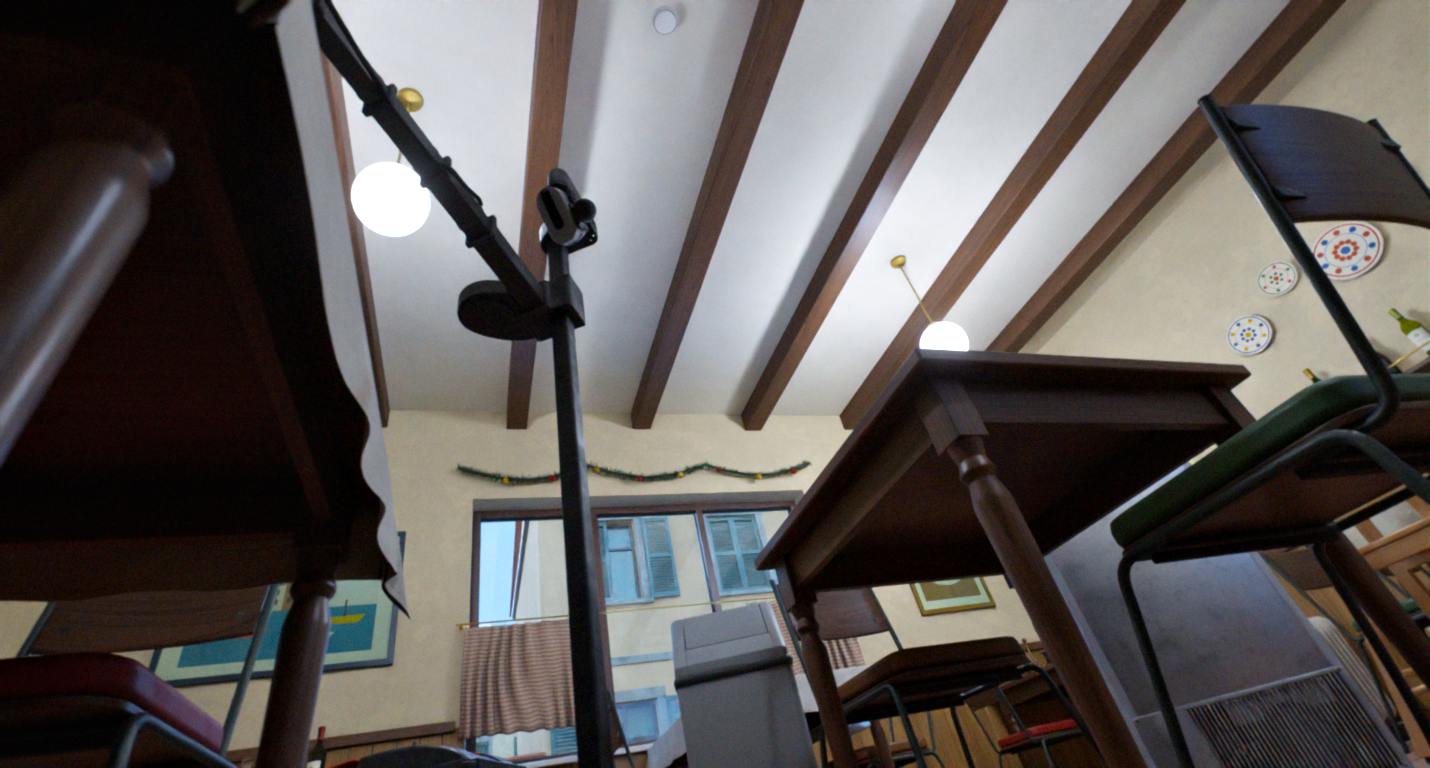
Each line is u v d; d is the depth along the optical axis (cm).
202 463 87.8
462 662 348.5
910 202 383.4
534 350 398.6
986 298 468.3
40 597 85.2
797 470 505.1
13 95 49.5
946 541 168.1
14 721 64.5
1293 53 333.1
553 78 271.5
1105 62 322.0
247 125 54.1
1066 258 447.8
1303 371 355.1
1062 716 431.3
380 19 256.2
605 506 456.6
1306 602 357.1
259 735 308.4
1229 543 94.0
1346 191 79.2
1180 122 374.4
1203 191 415.6
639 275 388.3
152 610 112.4
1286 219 75.5
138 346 70.4
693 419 509.4
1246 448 78.6
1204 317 412.6
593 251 367.5
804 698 264.4
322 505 86.1
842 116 329.7
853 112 329.1
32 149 52.8
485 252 118.7
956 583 475.9
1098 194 407.4
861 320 461.0
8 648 301.8
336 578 95.9
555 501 438.1
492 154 310.0
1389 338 327.6
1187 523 83.1
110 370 72.3
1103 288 481.2
